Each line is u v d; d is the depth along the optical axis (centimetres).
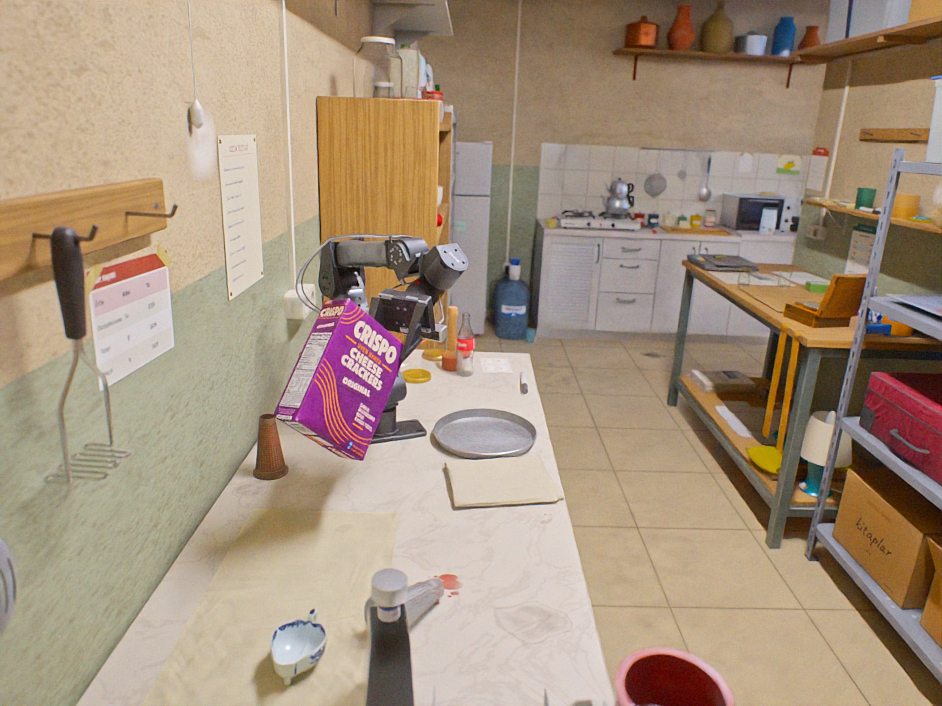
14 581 55.7
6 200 60.2
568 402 392.7
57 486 71.5
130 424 87.2
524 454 139.2
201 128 106.8
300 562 101.4
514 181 529.1
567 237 484.5
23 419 65.6
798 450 244.0
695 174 528.1
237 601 92.4
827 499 256.4
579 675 82.2
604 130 517.5
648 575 239.2
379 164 188.8
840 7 305.5
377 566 101.4
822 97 344.5
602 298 498.6
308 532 109.1
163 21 92.3
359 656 83.6
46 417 69.3
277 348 155.6
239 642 85.0
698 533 266.1
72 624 75.0
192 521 108.6
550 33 495.9
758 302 279.6
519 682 80.8
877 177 295.1
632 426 363.4
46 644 70.3
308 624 84.2
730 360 479.1
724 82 507.0
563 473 310.1
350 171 189.4
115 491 83.8
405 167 189.1
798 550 256.8
